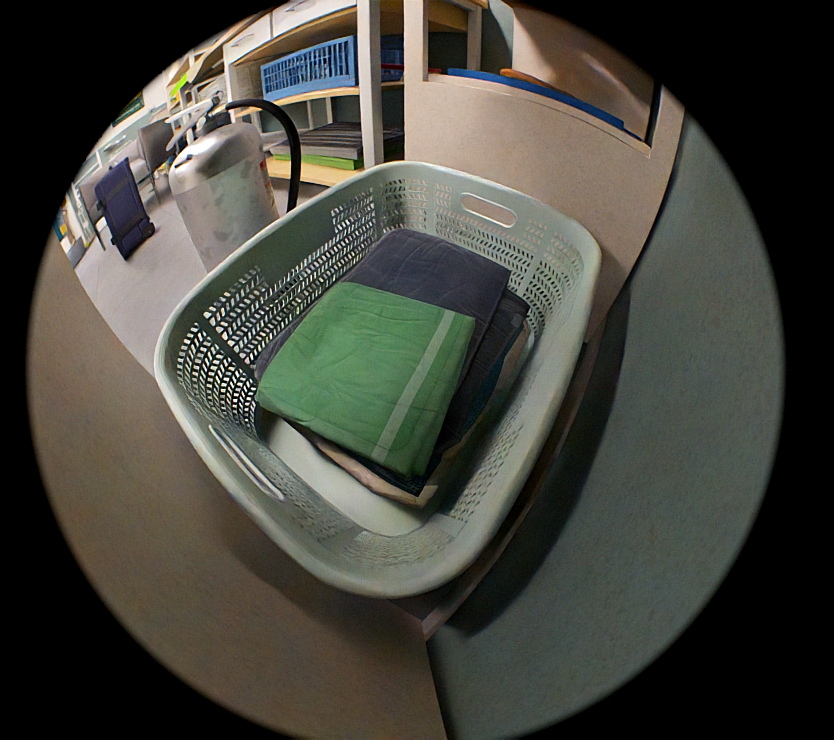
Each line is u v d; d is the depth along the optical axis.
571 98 0.243
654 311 0.232
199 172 0.270
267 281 0.378
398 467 0.277
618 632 0.051
